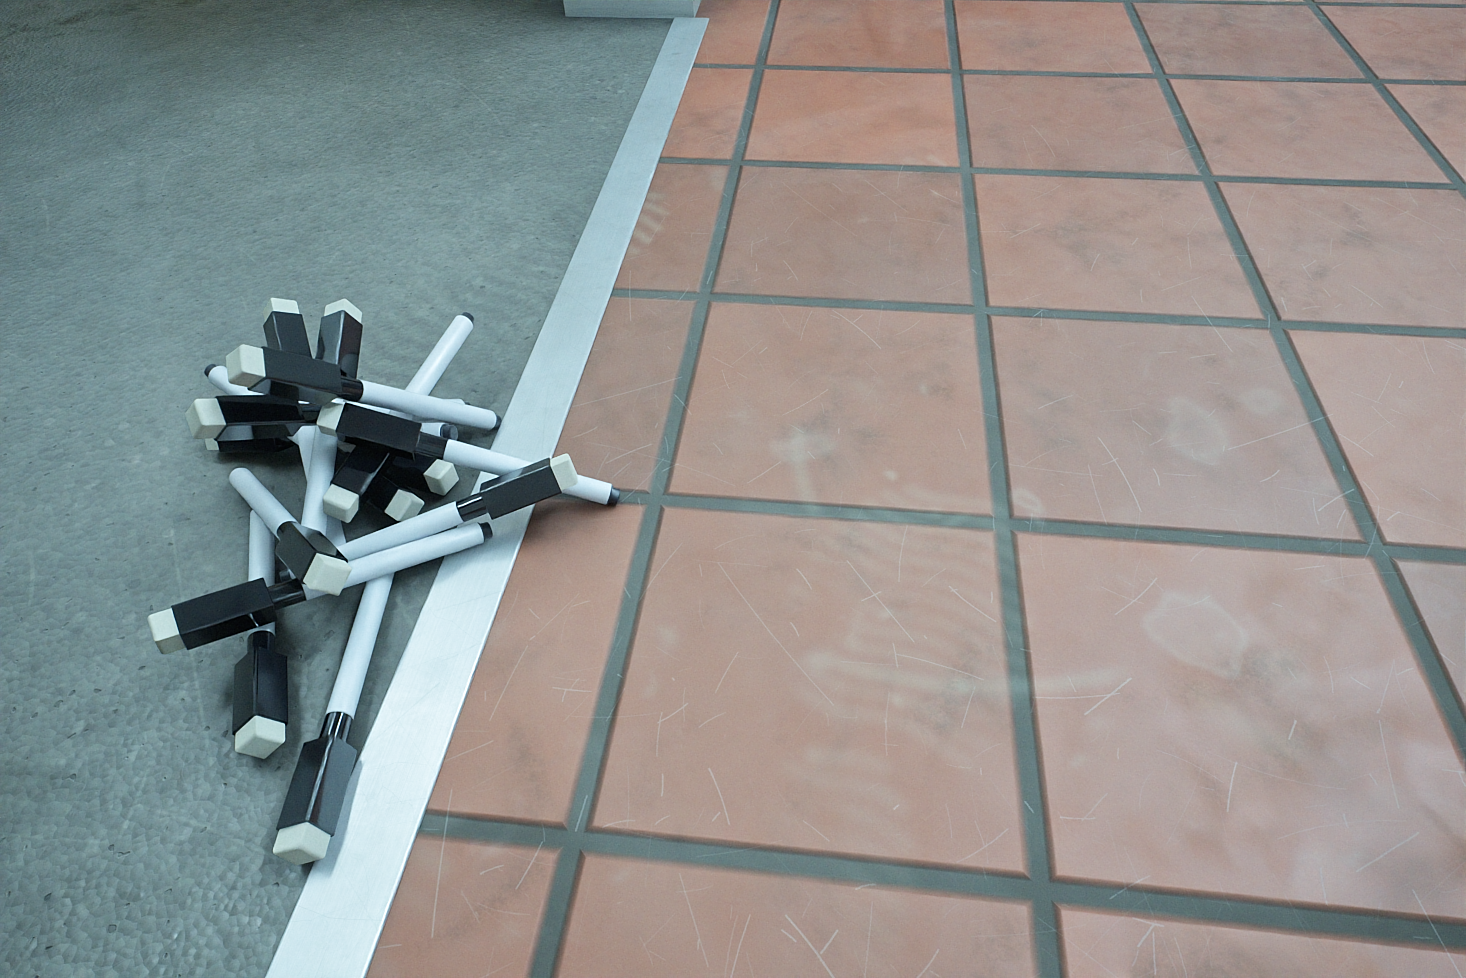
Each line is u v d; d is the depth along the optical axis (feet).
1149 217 1.859
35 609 1.255
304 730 1.119
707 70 2.399
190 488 1.405
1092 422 1.454
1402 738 1.076
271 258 1.839
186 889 0.992
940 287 1.713
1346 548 1.269
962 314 1.655
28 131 2.257
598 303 1.698
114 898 0.988
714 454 1.427
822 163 2.046
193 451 1.462
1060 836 1.007
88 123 2.279
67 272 1.824
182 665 1.187
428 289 1.751
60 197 2.030
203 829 1.037
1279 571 1.245
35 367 1.619
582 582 1.263
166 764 1.093
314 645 1.203
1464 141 2.039
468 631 1.207
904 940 0.939
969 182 1.973
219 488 1.404
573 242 1.851
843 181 1.989
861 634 1.193
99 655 1.201
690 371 1.565
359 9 2.762
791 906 0.964
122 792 1.070
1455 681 1.125
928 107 2.220
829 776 1.061
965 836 1.010
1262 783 1.043
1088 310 1.653
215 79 2.440
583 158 2.090
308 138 2.193
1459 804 1.020
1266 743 1.076
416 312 1.702
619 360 1.590
